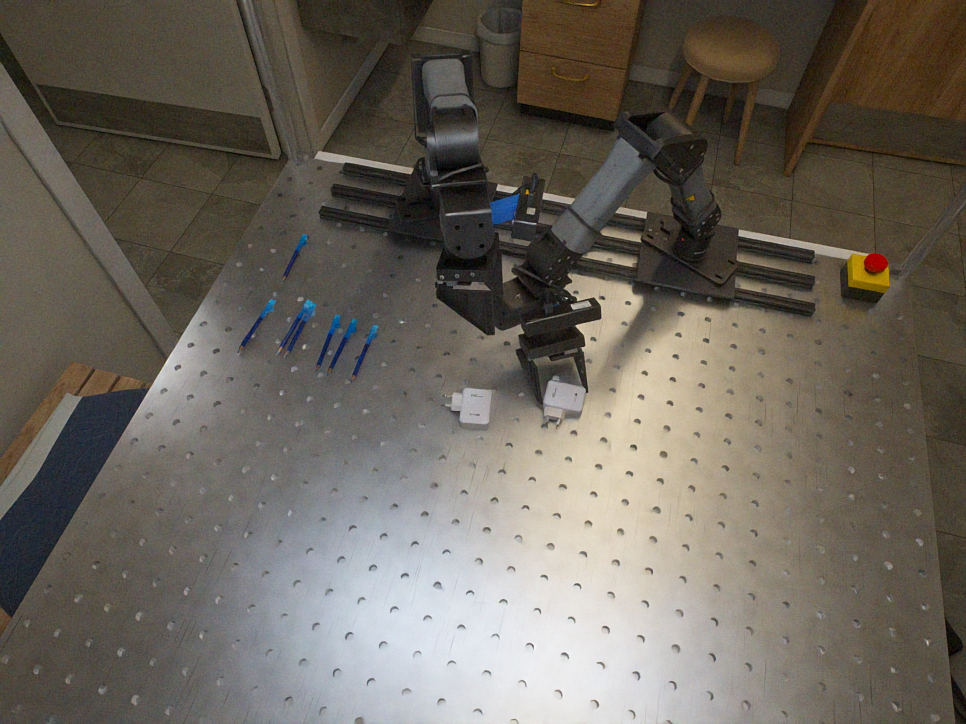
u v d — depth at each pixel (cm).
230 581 102.4
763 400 120.4
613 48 241.3
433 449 114.5
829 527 108.0
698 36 237.0
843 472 113.1
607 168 99.5
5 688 94.1
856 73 247.4
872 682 95.8
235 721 92.3
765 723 92.9
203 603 100.6
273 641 97.9
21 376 153.6
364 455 113.8
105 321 175.7
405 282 133.9
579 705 93.8
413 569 103.7
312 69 248.8
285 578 102.7
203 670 95.7
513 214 87.5
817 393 121.3
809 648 98.2
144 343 193.3
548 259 105.0
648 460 113.9
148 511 108.1
